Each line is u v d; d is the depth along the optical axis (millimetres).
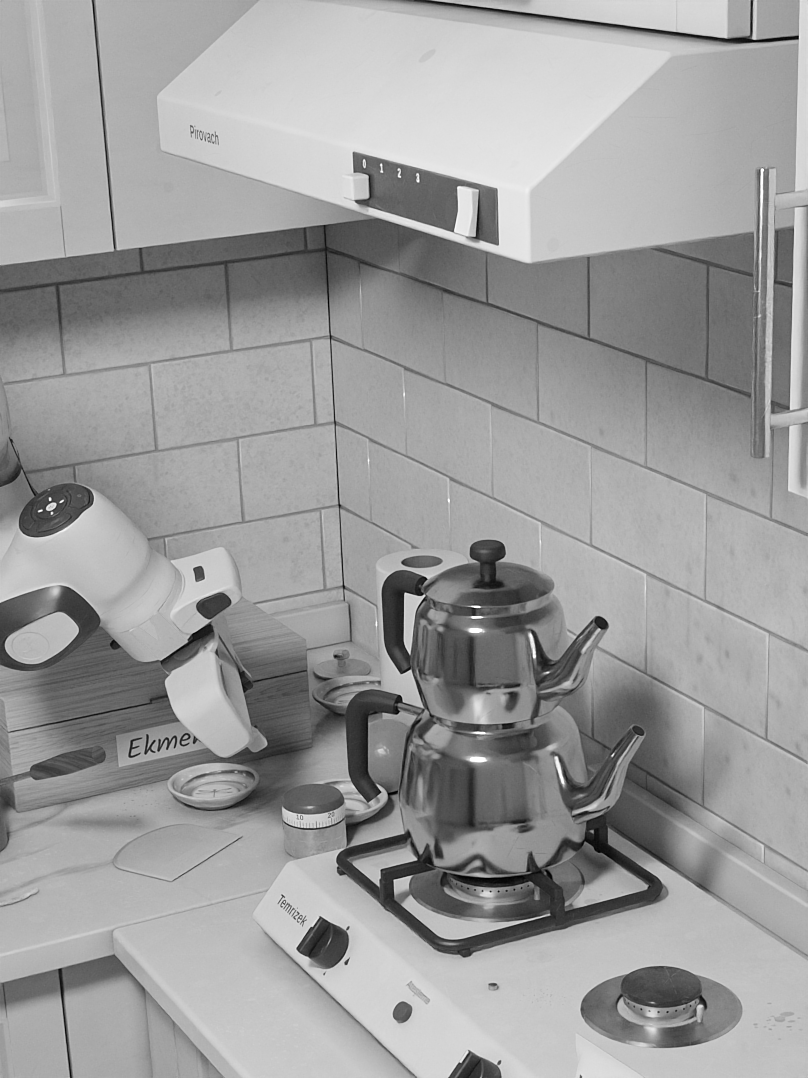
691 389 2125
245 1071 1960
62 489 2120
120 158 2281
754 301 1375
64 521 2090
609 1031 1839
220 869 2325
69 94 2238
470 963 1958
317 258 2758
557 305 2307
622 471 2263
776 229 1482
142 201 2306
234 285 2722
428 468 2643
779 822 2146
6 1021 2245
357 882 2090
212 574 2188
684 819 2271
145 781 2527
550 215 1405
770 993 1891
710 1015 1855
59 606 2120
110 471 2729
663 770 2314
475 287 2450
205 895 2271
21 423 2660
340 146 1603
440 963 1960
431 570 2442
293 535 2865
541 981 1924
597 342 2258
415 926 1995
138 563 2135
